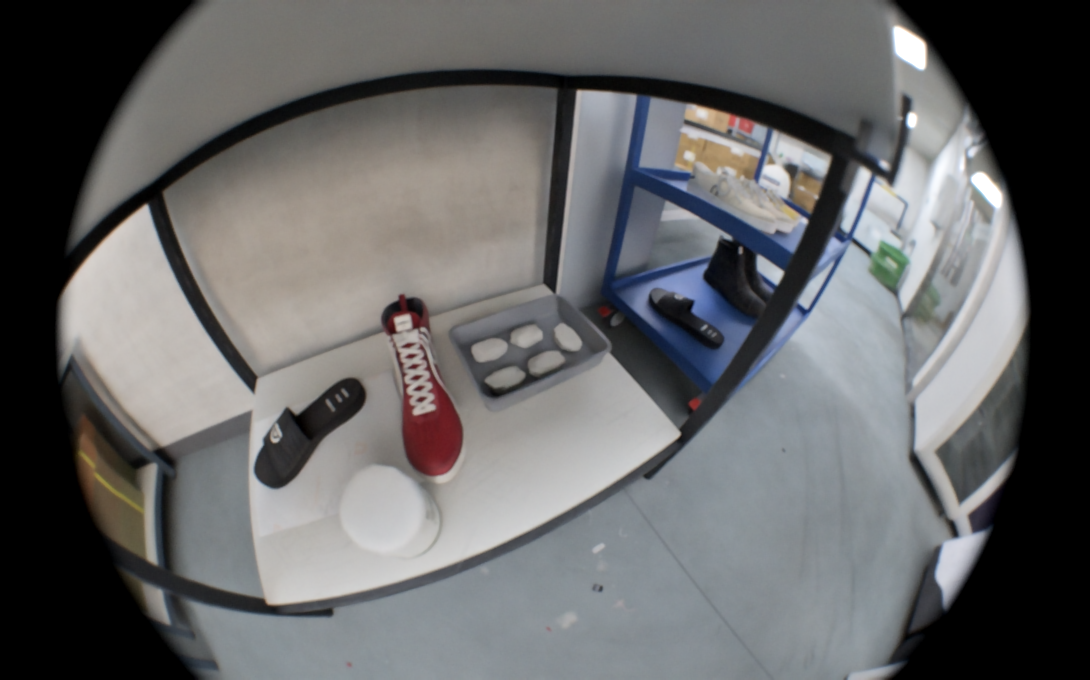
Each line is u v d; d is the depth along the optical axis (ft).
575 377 1.843
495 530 1.164
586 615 1.320
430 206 1.772
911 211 6.561
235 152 0.790
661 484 2.013
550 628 1.252
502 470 1.386
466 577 1.468
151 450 0.972
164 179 0.423
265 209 1.132
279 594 0.658
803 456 2.092
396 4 0.217
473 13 0.326
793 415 2.457
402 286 2.048
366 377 1.712
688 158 9.871
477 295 2.480
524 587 1.456
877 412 2.391
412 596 1.307
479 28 0.432
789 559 1.398
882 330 4.034
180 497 1.042
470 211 1.949
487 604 1.348
